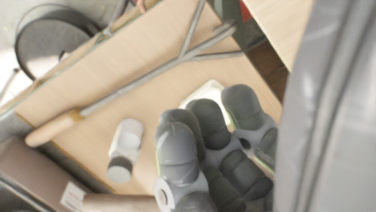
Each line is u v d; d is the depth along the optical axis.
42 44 1.245
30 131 0.580
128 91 0.491
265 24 0.382
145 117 0.549
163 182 0.108
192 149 0.107
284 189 0.056
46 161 0.586
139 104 0.535
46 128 0.543
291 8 0.370
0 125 0.575
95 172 0.632
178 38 0.465
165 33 0.462
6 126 0.576
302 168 0.051
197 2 0.435
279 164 0.057
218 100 0.499
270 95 0.512
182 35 0.463
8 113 0.560
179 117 0.122
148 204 0.523
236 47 0.469
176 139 0.105
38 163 0.571
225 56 0.461
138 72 0.500
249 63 0.482
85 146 0.594
